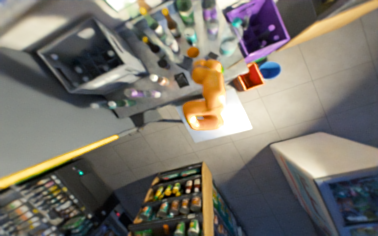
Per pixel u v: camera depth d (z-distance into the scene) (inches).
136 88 36.90
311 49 57.01
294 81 61.20
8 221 64.10
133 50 33.02
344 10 31.50
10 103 20.93
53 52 27.96
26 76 24.75
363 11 38.87
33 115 22.76
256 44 44.78
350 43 54.82
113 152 84.92
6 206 57.22
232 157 75.77
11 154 18.41
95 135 31.32
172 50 31.31
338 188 44.31
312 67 58.81
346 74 58.00
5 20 14.19
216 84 17.57
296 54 58.17
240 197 82.78
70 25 25.55
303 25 38.37
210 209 52.09
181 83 34.23
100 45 31.05
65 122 26.82
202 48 32.11
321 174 39.82
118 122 40.39
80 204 73.47
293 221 83.00
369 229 46.46
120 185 92.07
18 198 60.51
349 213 49.87
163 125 75.40
